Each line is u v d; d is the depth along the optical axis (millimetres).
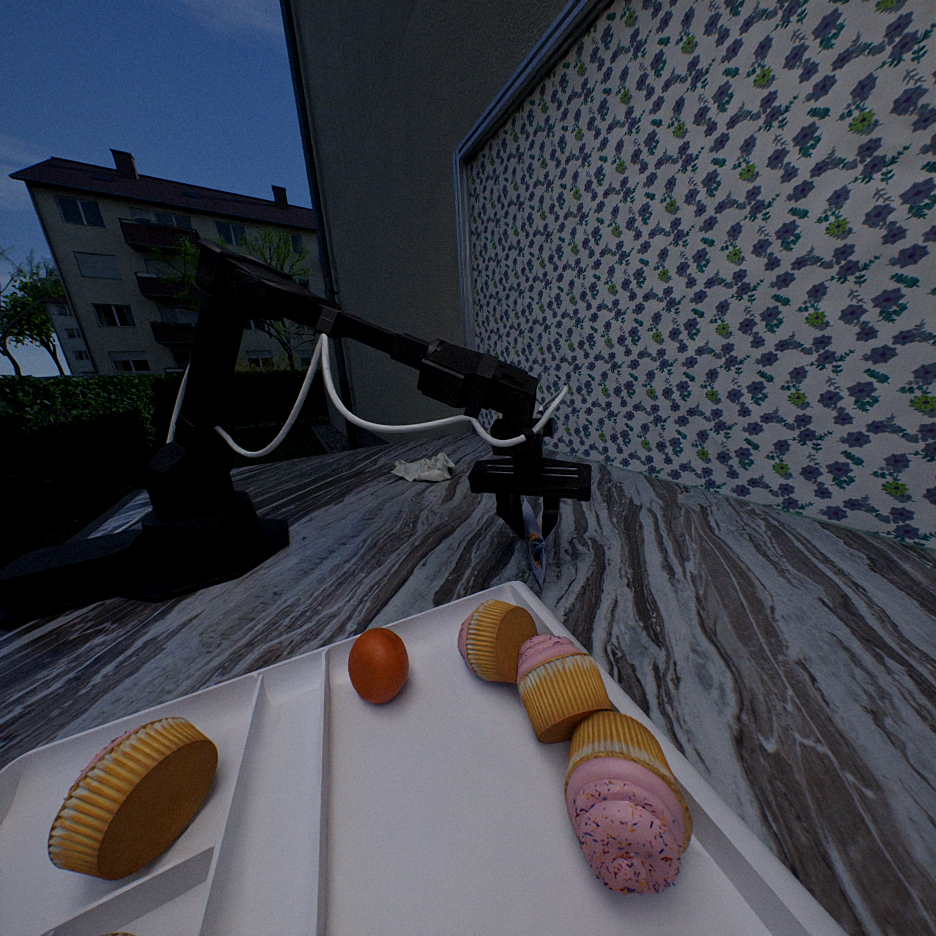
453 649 296
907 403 410
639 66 601
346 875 165
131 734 181
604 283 740
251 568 439
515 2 886
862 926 146
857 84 399
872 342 425
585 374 832
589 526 517
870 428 440
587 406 845
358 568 432
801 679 258
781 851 169
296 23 3056
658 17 562
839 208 429
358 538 512
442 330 1610
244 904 157
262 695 248
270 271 364
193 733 192
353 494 702
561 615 335
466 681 265
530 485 359
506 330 1078
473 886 159
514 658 245
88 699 268
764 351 520
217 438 445
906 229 388
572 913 150
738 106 495
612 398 776
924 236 378
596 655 287
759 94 473
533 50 748
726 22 490
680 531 490
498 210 1005
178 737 184
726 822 161
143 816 164
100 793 158
